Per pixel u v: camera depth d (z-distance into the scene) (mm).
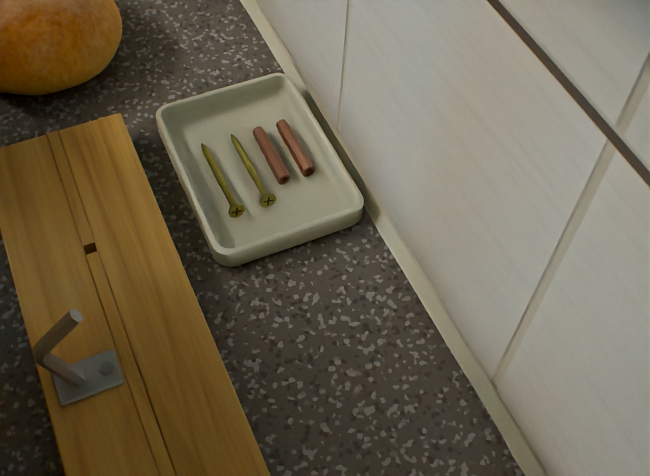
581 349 253
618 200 212
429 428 320
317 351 339
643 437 235
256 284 357
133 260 341
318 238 373
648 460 236
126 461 289
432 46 283
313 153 400
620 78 196
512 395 311
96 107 419
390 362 337
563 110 223
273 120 413
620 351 233
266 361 335
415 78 303
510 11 233
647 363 222
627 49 191
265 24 457
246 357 336
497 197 274
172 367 312
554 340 267
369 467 309
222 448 293
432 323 348
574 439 275
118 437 294
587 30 202
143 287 333
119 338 319
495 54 246
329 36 374
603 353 242
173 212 380
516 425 316
